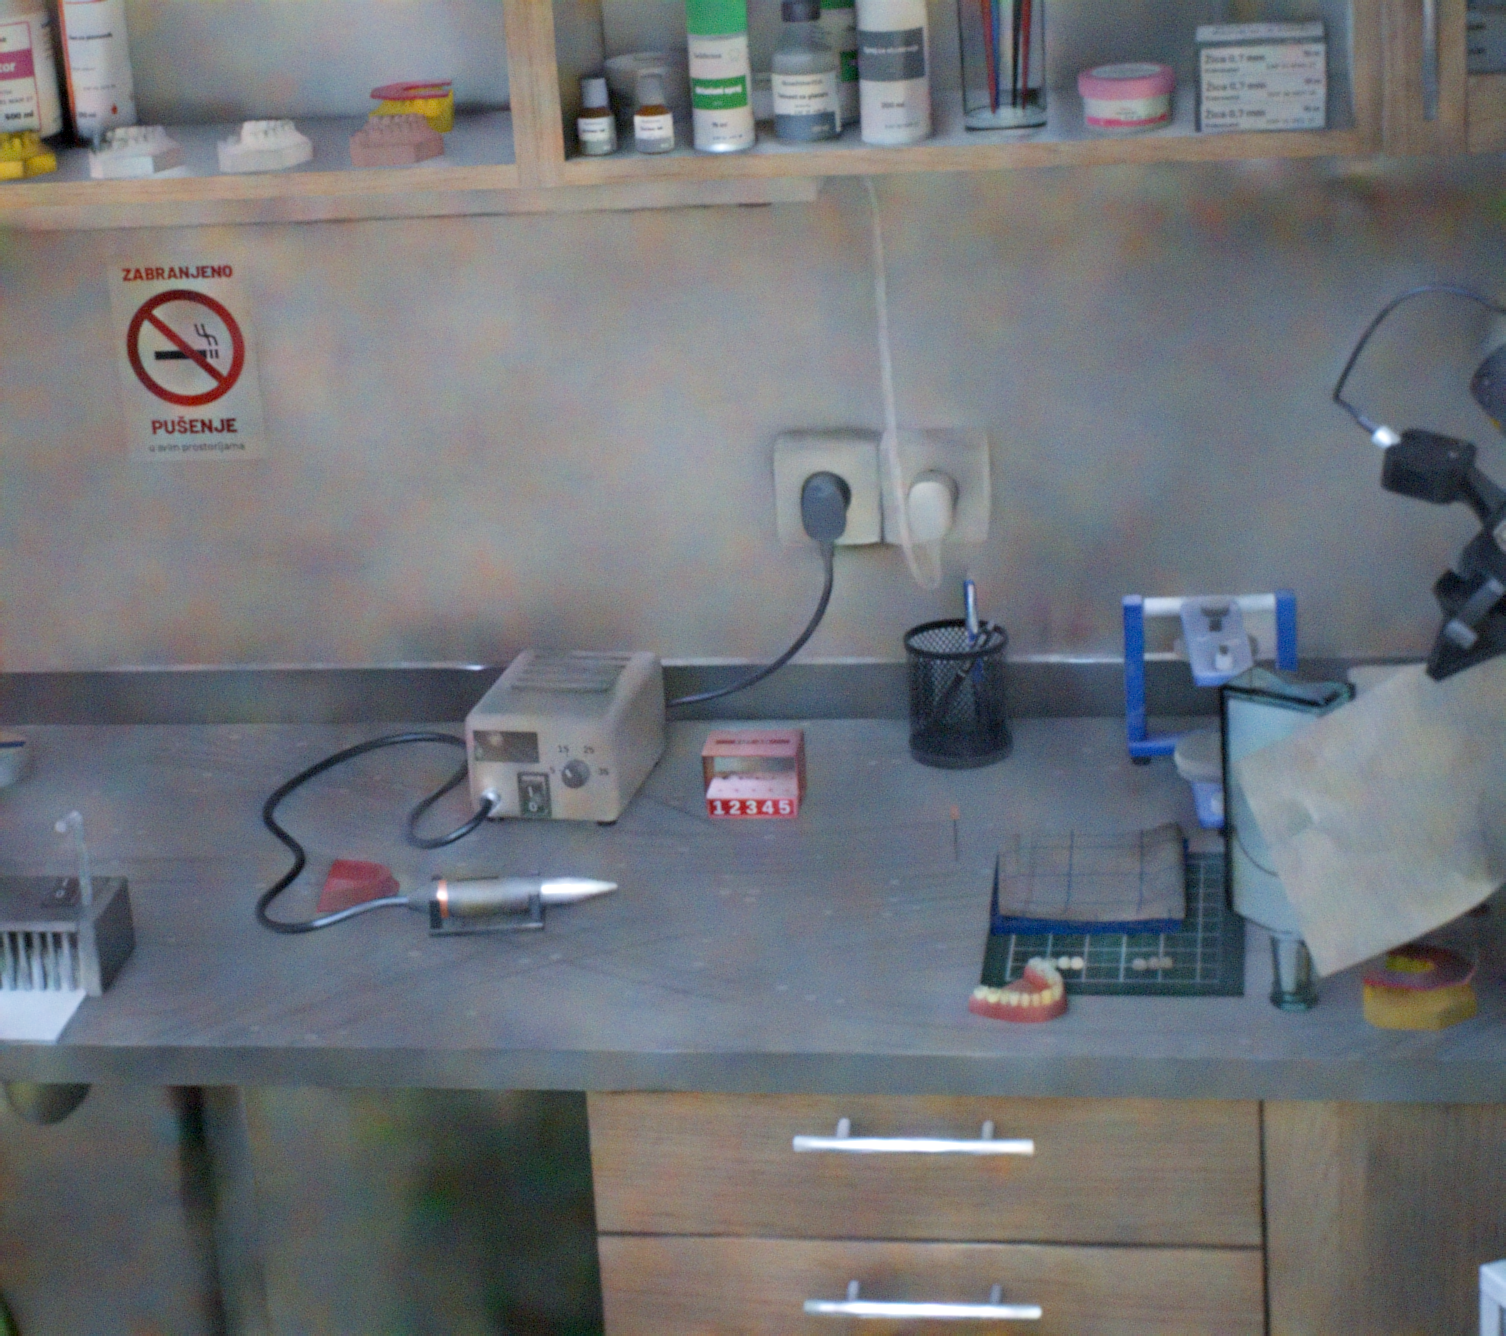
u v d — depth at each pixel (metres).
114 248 3.039
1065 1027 2.438
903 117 2.663
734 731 2.867
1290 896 2.374
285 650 3.117
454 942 2.655
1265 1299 2.477
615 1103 2.507
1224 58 2.601
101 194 2.790
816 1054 2.434
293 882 2.787
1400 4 2.536
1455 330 2.838
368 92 2.934
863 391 2.948
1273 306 2.861
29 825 2.945
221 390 3.056
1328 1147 2.413
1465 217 2.811
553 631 3.063
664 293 2.956
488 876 2.766
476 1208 3.242
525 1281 3.255
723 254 2.937
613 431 3.000
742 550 3.009
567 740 2.816
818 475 2.932
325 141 2.860
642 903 2.693
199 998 2.599
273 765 3.028
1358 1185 2.417
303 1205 3.277
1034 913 2.570
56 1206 3.328
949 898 2.655
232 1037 2.533
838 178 2.899
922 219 2.896
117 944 2.649
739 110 2.690
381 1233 3.269
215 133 2.929
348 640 3.103
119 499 3.106
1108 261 2.876
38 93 2.894
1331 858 2.350
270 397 3.051
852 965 2.560
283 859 2.832
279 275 3.017
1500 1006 2.413
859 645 3.013
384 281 3.000
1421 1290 2.430
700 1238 2.525
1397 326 2.846
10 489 3.123
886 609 2.999
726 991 2.536
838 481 2.922
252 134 2.776
